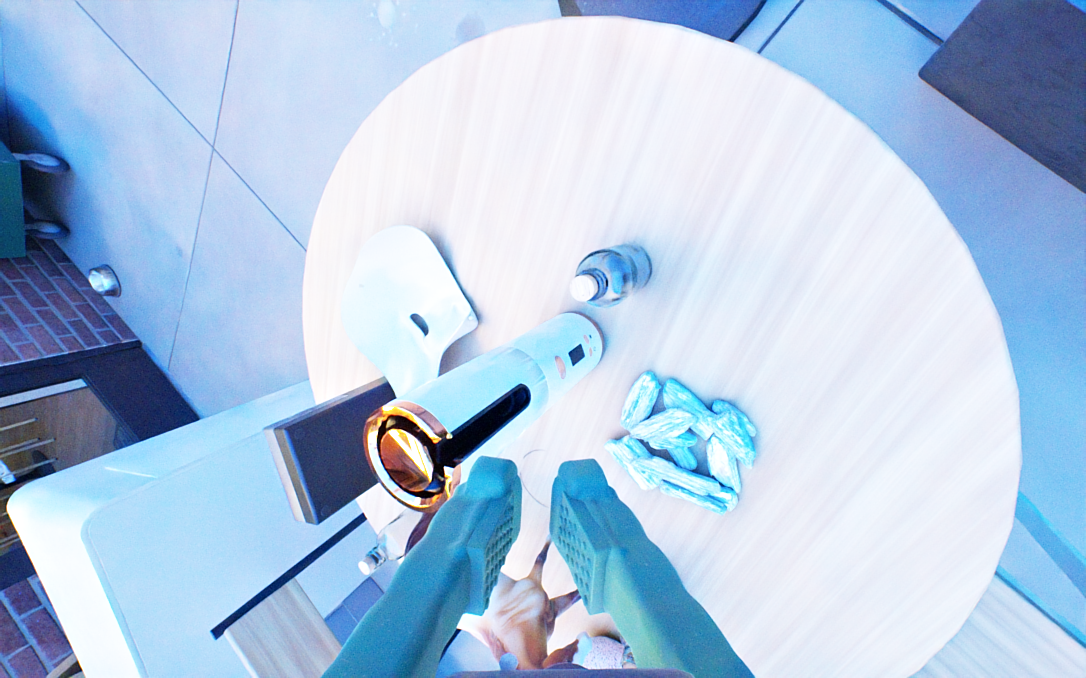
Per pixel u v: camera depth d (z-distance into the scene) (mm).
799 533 330
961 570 290
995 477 268
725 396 327
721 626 383
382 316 440
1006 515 271
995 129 737
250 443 951
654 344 341
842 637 337
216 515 890
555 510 145
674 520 376
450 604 103
